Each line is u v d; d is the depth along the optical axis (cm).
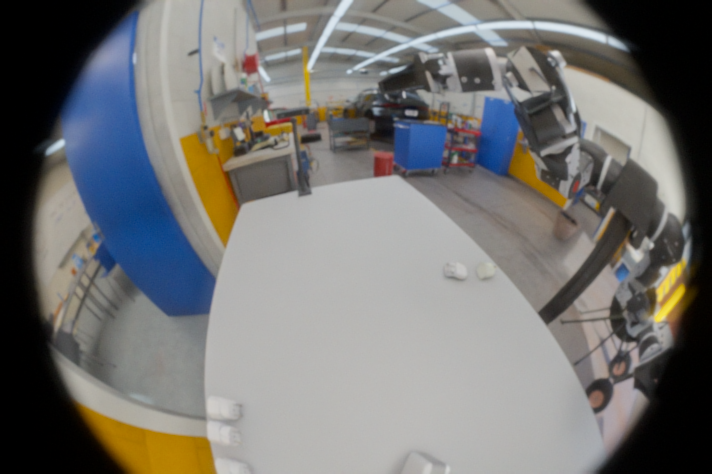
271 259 47.5
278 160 118.5
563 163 14.3
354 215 62.4
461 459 12.9
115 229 44.0
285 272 44.2
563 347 74.9
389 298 38.6
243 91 86.4
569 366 18.3
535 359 23.2
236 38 87.8
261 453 14.1
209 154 83.3
